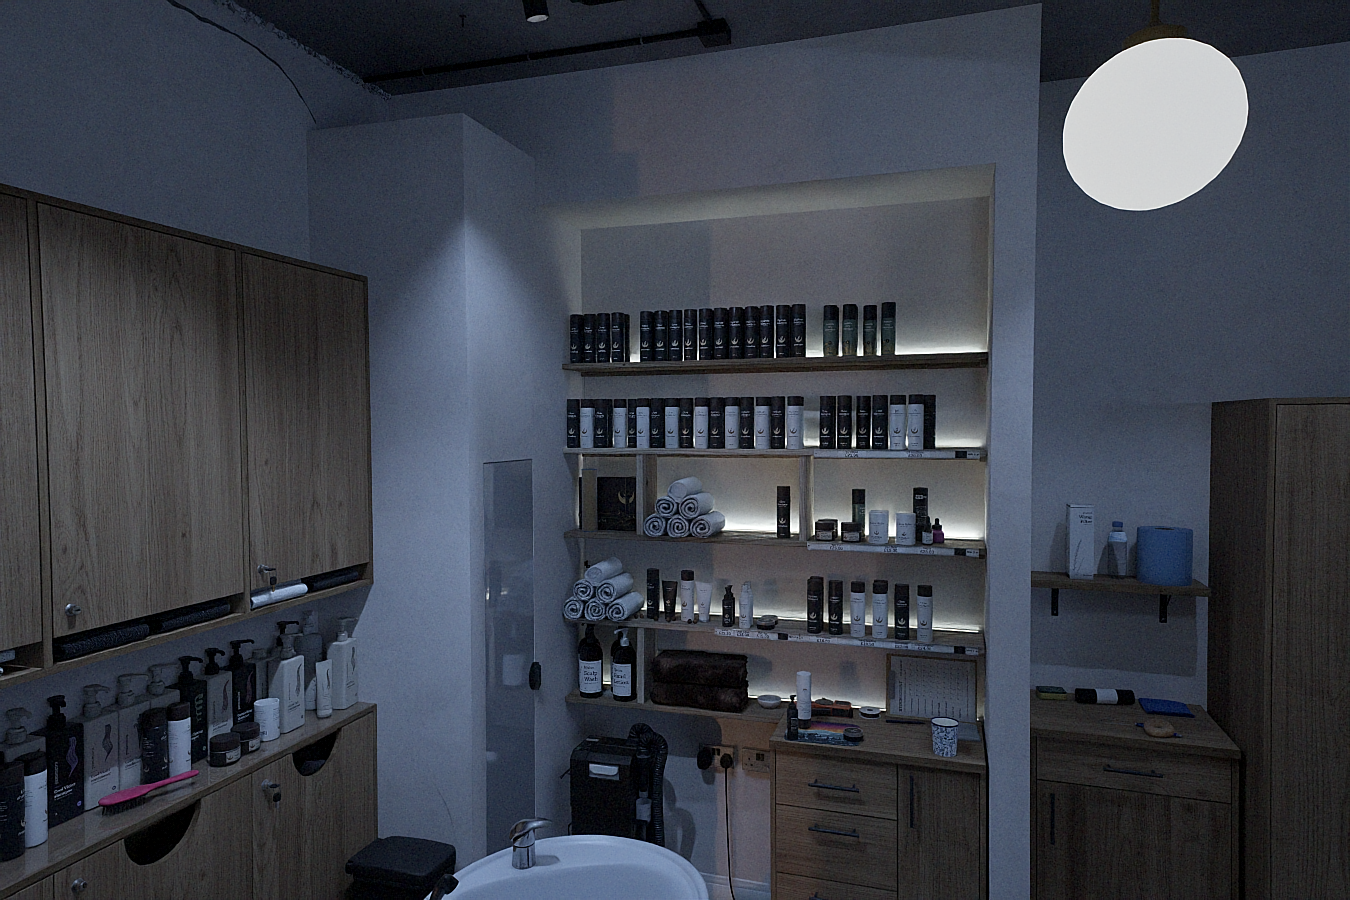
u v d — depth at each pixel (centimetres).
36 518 183.7
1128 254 318.8
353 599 290.9
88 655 195.6
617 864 196.4
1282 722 259.9
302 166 287.4
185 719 229.0
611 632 360.4
